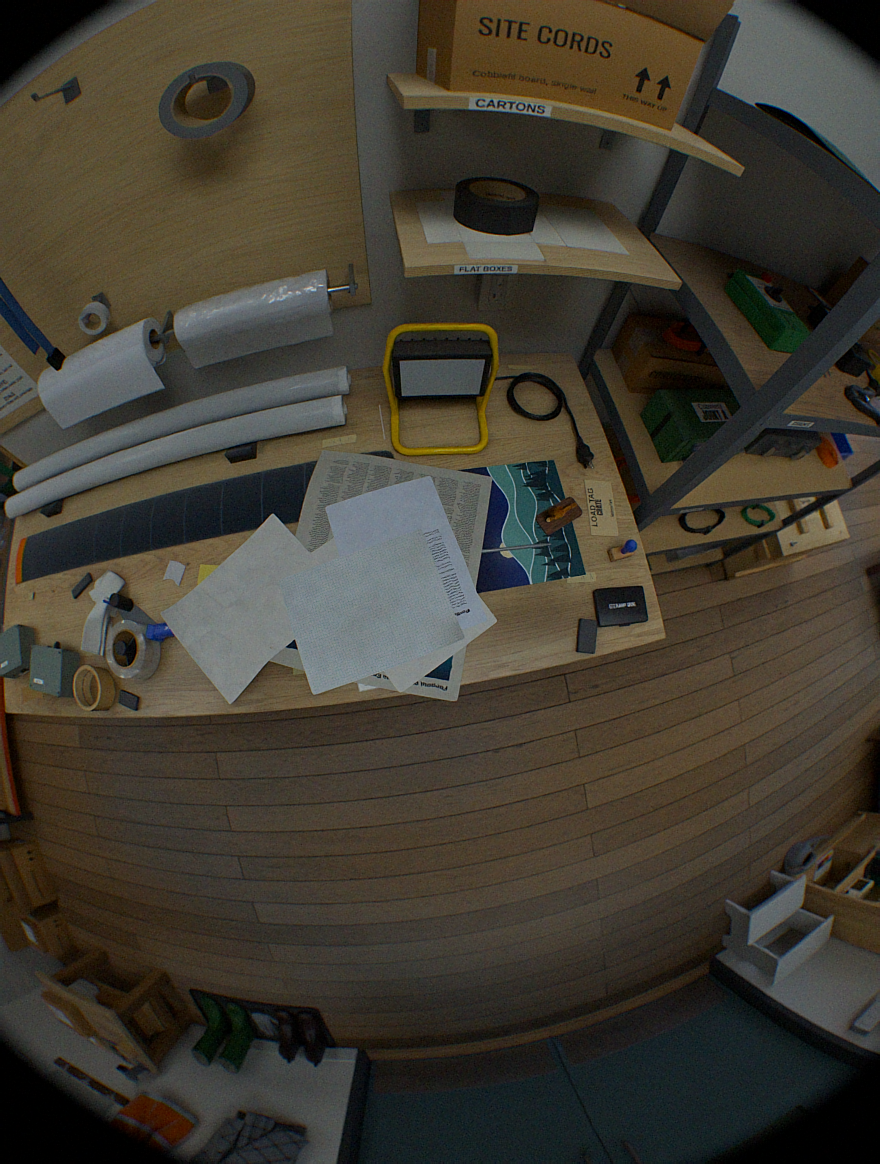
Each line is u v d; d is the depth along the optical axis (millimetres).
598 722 1510
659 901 1270
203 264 491
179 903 1132
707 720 1525
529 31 130
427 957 1175
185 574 704
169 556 711
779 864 1295
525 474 801
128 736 1346
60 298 393
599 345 890
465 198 394
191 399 821
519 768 1447
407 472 785
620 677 1566
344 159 388
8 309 309
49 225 250
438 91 201
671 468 812
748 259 601
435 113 342
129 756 1319
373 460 781
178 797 1299
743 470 832
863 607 1741
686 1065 502
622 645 717
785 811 1388
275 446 791
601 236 458
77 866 1075
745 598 1699
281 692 658
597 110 220
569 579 747
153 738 1360
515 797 1413
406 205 455
